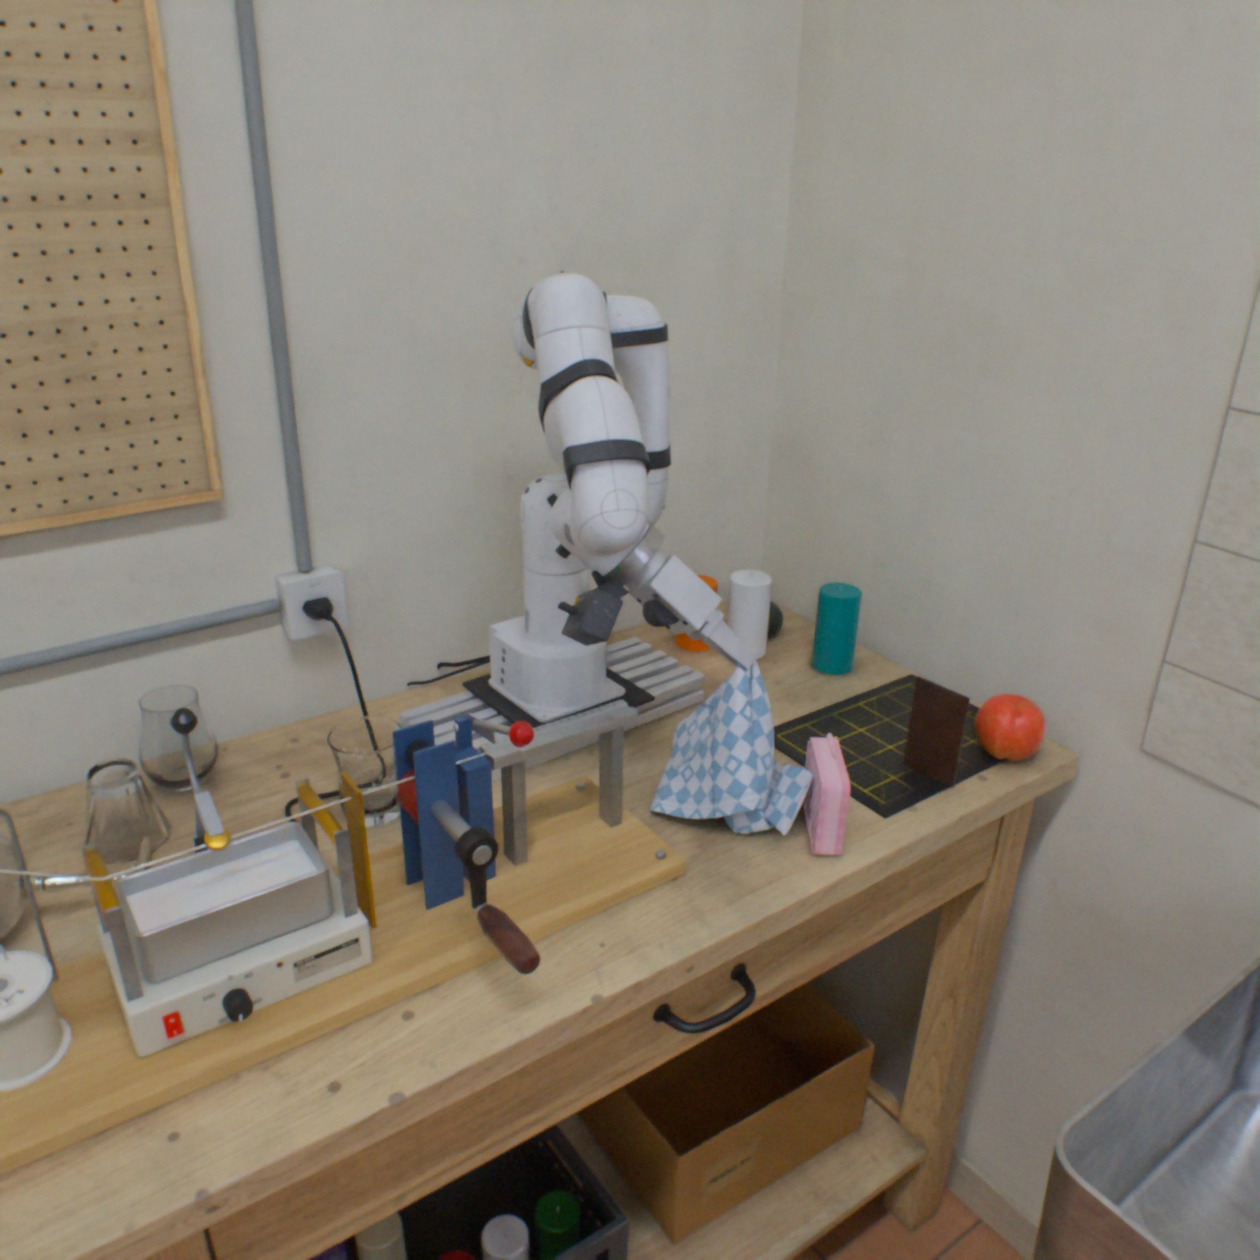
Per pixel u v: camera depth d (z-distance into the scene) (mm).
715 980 1053
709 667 1490
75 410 1050
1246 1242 946
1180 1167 1021
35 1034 780
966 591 1420
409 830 986
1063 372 1226
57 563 1111
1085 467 1231
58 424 1046
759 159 1463
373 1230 1308
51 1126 746
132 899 856
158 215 1031
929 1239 1635
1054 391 1241
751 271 1526
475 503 1393
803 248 1519
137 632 1173
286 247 1134
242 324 1136
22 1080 779
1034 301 1235
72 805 1146
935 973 1462
